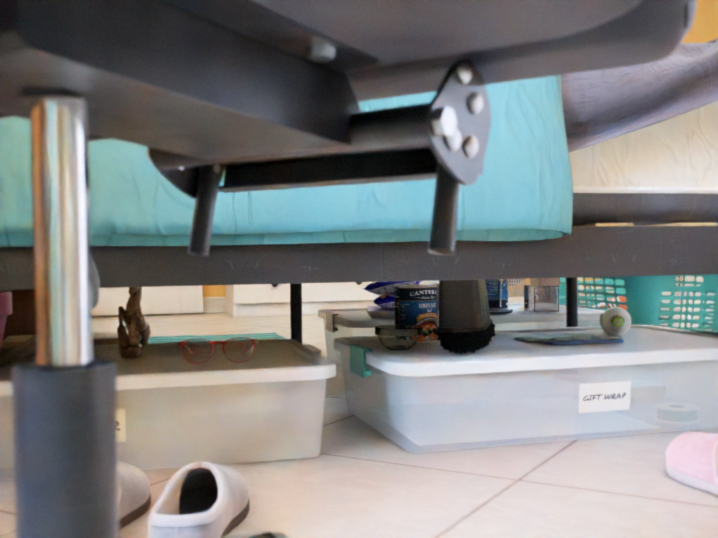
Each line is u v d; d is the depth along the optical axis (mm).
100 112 431
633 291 2655
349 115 498
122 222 1115
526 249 1297
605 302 2795
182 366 1384
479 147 517
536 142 1258
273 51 442
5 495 1165
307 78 465
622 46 461
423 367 1343
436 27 409
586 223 1414
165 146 520
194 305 4422
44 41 330
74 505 388
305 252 1212
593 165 1367
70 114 394
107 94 392
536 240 1301
